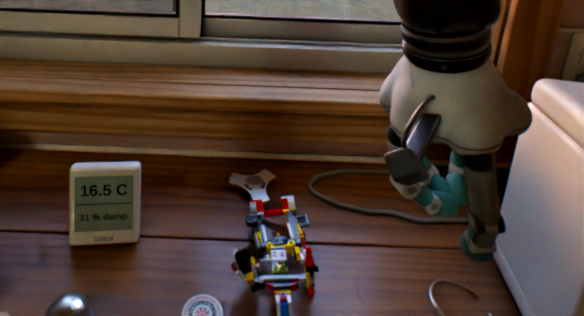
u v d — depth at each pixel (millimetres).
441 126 276
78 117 604
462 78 271
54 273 405
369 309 380
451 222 491
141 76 619
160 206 502
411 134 263
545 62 572
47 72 621
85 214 432
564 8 569
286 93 579
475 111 265
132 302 378
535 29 561
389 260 436
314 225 481
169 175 562
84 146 637
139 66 658
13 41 660
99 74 620
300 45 671
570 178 319
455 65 268
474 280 415
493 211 266
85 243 434
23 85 573
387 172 581
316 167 592
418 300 391
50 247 436
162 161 593
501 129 262
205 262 425
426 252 448
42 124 608
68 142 630
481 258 294
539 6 553
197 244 447
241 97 563
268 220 486
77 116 604
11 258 421
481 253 296
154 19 656
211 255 434
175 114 601
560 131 341
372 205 518
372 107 561
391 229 479
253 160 603
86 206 432
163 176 559
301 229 437
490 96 265
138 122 605
